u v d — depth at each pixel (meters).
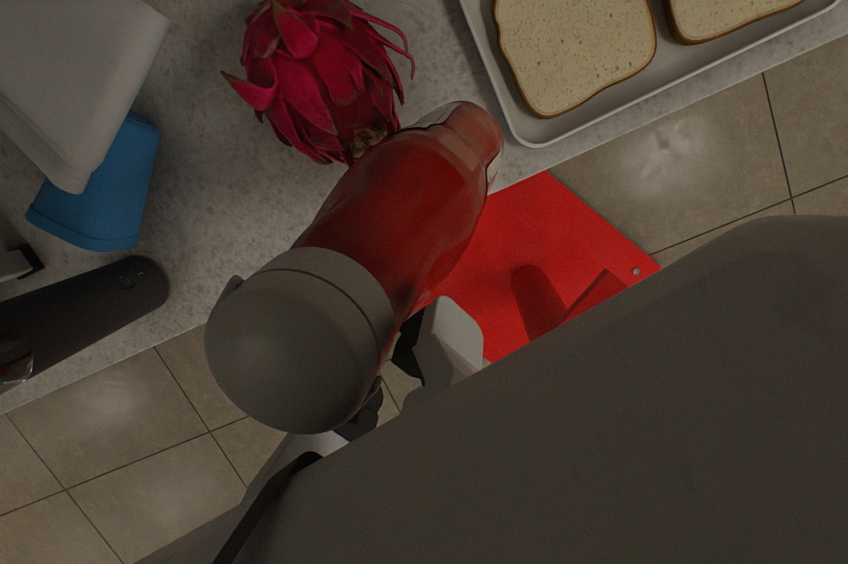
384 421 1.473
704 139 1.178
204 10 0.354
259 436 1.514
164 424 1.519
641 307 0.052
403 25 0.350
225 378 0.111
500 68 0.350
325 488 0.079
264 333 0.102
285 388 0.108
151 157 0.368
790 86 1.133
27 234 0.415
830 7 0.321
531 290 1.090
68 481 1.610
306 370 0.104
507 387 0.061
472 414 0.063
